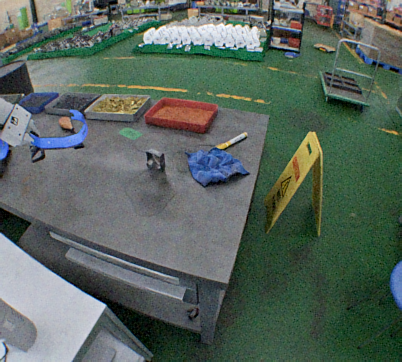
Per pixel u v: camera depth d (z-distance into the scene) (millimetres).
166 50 4410
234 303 1281
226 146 814
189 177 729
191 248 564
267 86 3267
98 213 633
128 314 1225
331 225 1635
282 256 1483
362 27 5426
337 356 1018
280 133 2430
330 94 2827
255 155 800
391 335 1035
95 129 925
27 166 776
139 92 3133
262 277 1388
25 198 667
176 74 3569
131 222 615
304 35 6324
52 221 609
